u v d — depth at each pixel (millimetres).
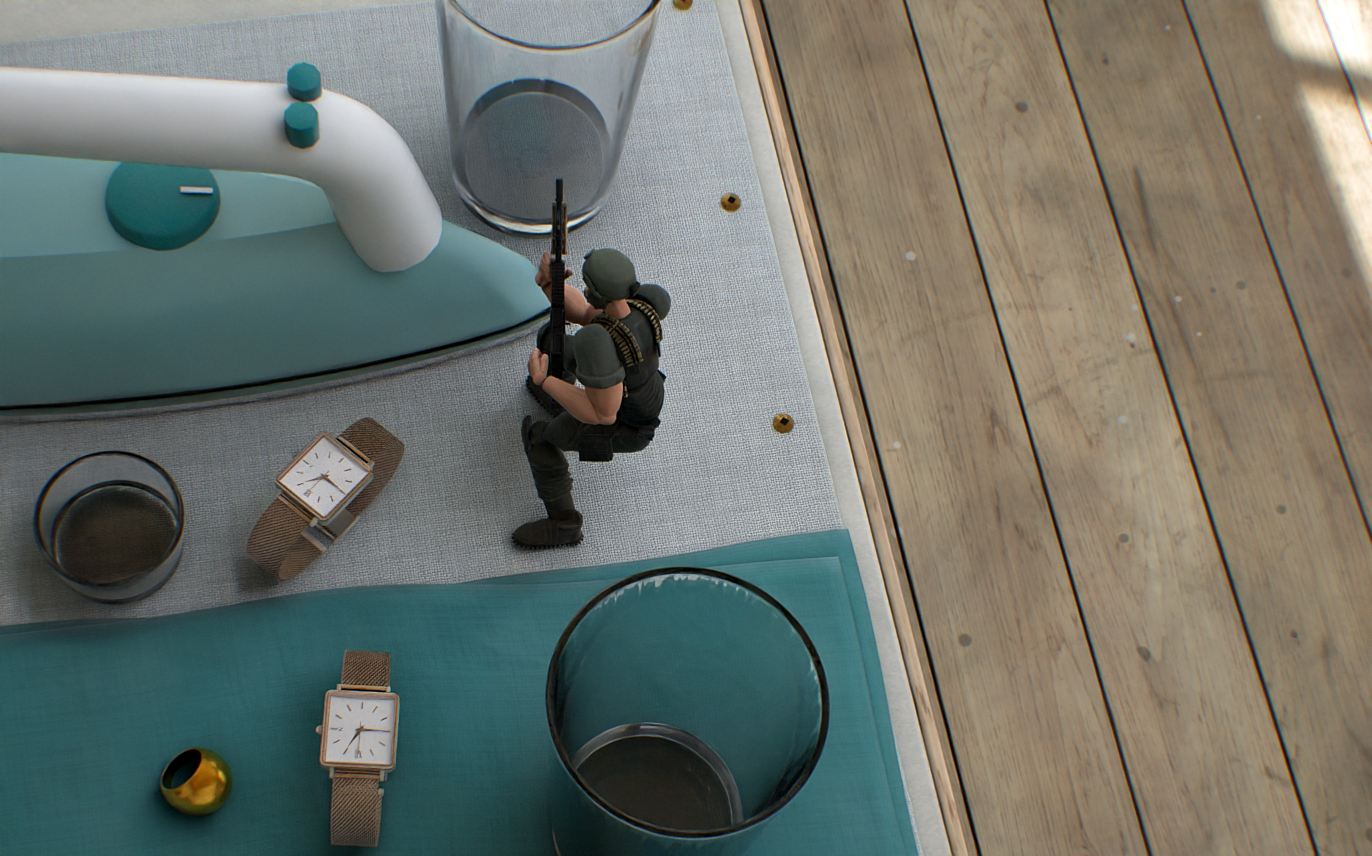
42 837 741
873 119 2022
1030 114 2041
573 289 763
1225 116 2063
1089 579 1845
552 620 790
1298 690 1820
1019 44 2075
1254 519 1883
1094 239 1989
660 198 874
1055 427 1903
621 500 817
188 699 765
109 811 746
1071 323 1949
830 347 859
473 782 763
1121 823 1756
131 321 768
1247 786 1779
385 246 763
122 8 895
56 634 771
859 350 1917
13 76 701
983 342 1932
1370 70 2102
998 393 1912
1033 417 1905
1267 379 1944
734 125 892
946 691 1790
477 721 772
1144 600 1841
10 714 757
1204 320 1964
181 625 776
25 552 786
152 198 757
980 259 1971
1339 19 2125
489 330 829
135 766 754
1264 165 2042
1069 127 2039
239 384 813
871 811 771
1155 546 1864
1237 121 2061
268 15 900
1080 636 1822
